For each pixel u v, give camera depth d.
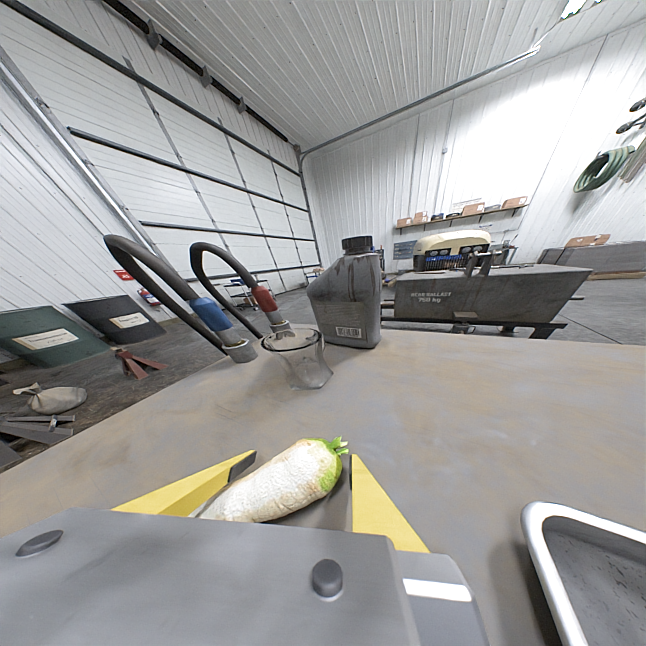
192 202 3.103
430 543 0.094
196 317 3.485
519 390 0.185
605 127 3.654
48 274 2.051
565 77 3.472
